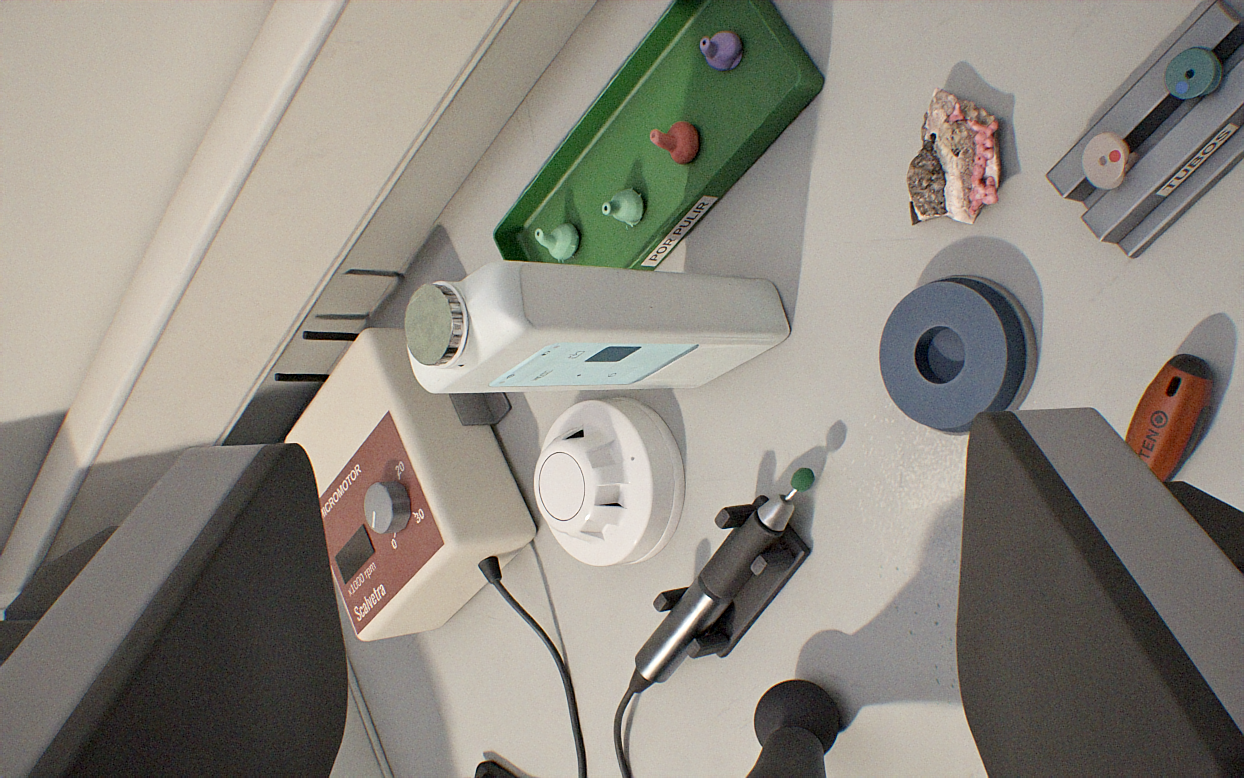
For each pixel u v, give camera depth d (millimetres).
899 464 608
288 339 856
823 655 645
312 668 77
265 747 67
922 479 599
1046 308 549
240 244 745
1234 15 459
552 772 806
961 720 587
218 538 63
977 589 76
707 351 633
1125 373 523
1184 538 57
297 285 807
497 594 841
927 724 601
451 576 794
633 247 733
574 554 741
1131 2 512
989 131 550
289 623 73
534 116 796
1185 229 501
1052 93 541
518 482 820
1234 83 459
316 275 806
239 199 709
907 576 607
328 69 651
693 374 669
